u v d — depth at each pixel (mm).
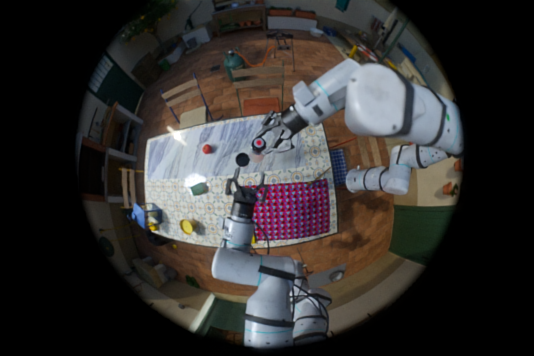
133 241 977
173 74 1919
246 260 222
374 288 460
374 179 444
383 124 102
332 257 1154
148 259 902
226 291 996
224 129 764
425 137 75
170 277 798
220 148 735
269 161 717
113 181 980
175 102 890
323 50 2026
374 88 100
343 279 1008
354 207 1317
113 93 827
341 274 1007
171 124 1603
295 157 721
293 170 705
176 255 1118
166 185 677
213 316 456
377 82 95
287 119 307
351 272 1037
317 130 761
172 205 647
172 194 665
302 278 396
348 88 124
